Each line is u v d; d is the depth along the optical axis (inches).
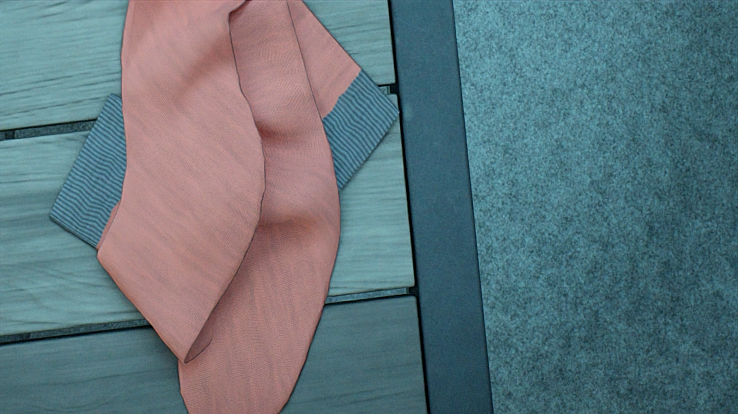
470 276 30.63
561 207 59.71
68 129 59.92
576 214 59.69
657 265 59.55
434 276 30.63
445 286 30.62
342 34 31.02
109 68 30.96
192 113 30.39
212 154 30.09
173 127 30.49
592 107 60.02
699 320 59.38
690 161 59.86
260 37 30.62
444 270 30.64
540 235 59.62
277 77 30.62
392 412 30.44
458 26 60.25
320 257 30.48
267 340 30.44
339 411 30.44
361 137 30.74
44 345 30.52
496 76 60.10
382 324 30.57
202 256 29.97
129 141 30.64
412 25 31.02
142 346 30.53
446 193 30.76
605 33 60.25
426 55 30.98
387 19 31.05
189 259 30.07
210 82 30.39
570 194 59.75
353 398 30.46
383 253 30.67
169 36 30.68
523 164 59.84
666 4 60.34
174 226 30.14
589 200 59.73
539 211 59.70
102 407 30.43
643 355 59.27
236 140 30.03
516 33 60.24
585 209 59.71
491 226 59.65
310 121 30.54
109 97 30.80
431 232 30.70
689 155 59.88
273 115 30.29
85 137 30.83
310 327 30.47
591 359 59.26
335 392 30.46
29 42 30.99
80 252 30.65
